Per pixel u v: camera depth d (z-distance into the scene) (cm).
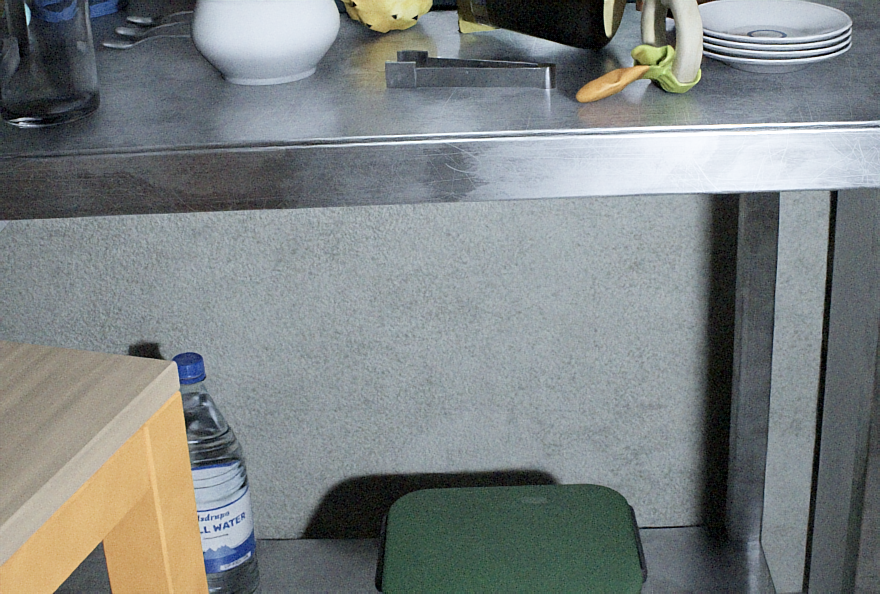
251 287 158.1
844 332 148.4
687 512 168.4
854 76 96.0
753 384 153.8
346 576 159.2
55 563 62.9
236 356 161.3
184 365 136.6
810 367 161.0
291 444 165.5
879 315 96.0
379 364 161.5
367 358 161.2
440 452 165.7
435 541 128.7
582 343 160.2
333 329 159.9
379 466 166.5
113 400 68.5
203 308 159.1
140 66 106.0
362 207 154.4
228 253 156.6
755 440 156.4
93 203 90.0
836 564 153.8
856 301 143.0
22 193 89.8
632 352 160.5
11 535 59.1
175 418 72.4
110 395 69.0
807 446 164.9
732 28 100.8
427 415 163.8
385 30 110.3
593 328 159.4
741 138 87.8
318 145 88.5
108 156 88.8
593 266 156.6
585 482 167.0
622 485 167.1
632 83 96.1
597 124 88.3
